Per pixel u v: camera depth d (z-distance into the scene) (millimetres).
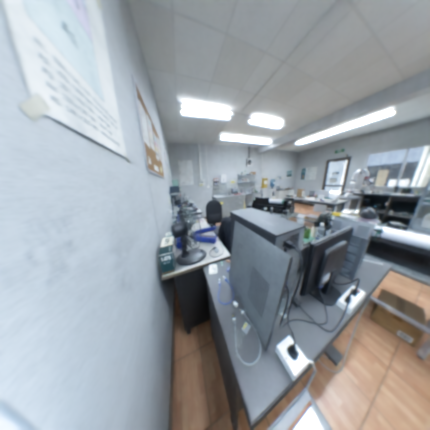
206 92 1775
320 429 256
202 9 864
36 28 193
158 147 1610
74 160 266
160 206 1371
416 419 571
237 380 364
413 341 830
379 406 629
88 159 312
